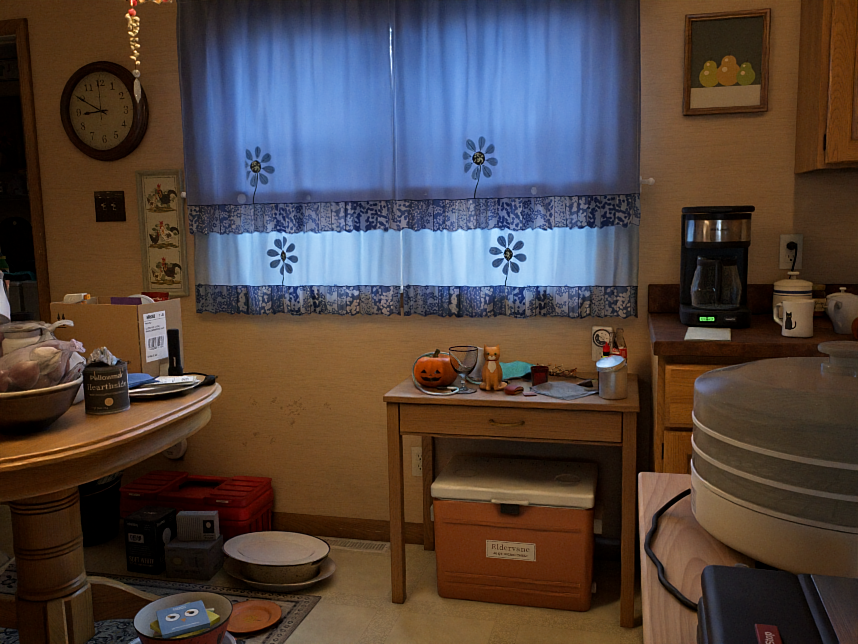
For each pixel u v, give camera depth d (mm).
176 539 2801
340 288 2879
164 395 2170
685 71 2537
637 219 2557
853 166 2201
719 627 546
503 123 2632
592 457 2803
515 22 2568
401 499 2498
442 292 2790
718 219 2232
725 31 2503
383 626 2402
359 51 2712
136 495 2951
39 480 1699
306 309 2924
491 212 2676
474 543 2513
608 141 2546
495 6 2601
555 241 2691
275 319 3032
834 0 2141
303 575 2637
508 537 2482
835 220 2509
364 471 3026
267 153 2848
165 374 2474
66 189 3182
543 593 2479
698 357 2088
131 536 2791
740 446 785
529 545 2468
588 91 2549
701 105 2550
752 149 2541
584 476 2570
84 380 1987
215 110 2847
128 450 1886
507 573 2502
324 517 3088
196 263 3007
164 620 2121
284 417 3079
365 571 2780
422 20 2669
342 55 2742
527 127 2620
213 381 2324
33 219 3224
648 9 2560
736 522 799
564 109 2563
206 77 2882
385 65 2707
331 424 3034
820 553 735
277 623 2416
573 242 2649
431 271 2791
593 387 2502
